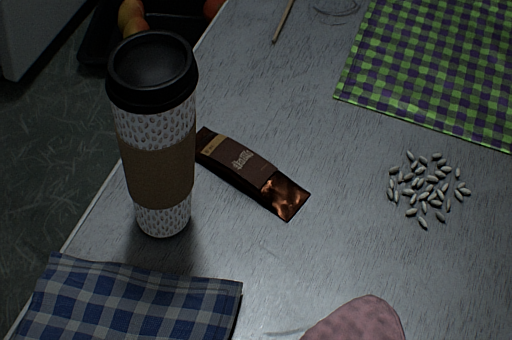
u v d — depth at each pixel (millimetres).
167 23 2159
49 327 520
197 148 637
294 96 686
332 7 776
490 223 587
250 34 747
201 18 2173
